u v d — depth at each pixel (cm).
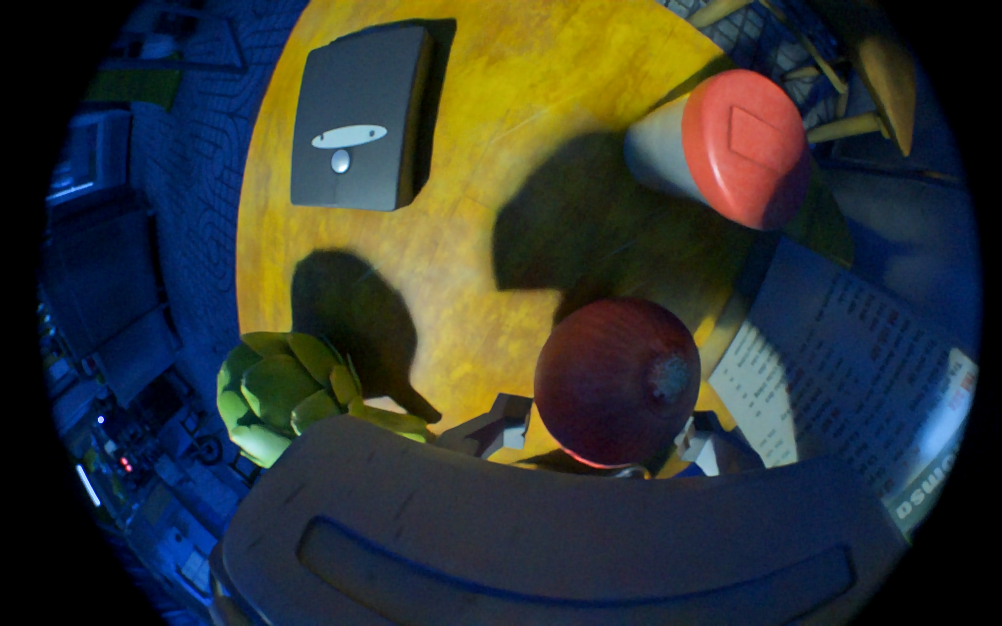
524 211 12.6
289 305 16.5
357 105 9.4
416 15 8.7
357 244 14.0
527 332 15.1
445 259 13.9
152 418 90.5
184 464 137.3
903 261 14.7
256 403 9.1
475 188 12.4
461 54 9.7
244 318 18.0
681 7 33.4
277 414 9.6
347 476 5.7
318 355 12.9
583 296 13.9
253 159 12.2
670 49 8.3
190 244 76.6
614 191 11.7
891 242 18.0
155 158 56.5
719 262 12.3
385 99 9.3
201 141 55.0
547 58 9.5
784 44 28.3
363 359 17.3
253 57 42.6
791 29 13.6
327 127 9.8
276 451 9.1
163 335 96.8
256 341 11.0
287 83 10.1
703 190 5.6
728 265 12.3
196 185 63.5
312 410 10.7
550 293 14.1
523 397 11.5
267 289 16.2
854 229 29.4
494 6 8.4
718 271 12.5
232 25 33.1
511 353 15.7
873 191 22.3
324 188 11.1
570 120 10.7
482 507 5.5
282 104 10.7
